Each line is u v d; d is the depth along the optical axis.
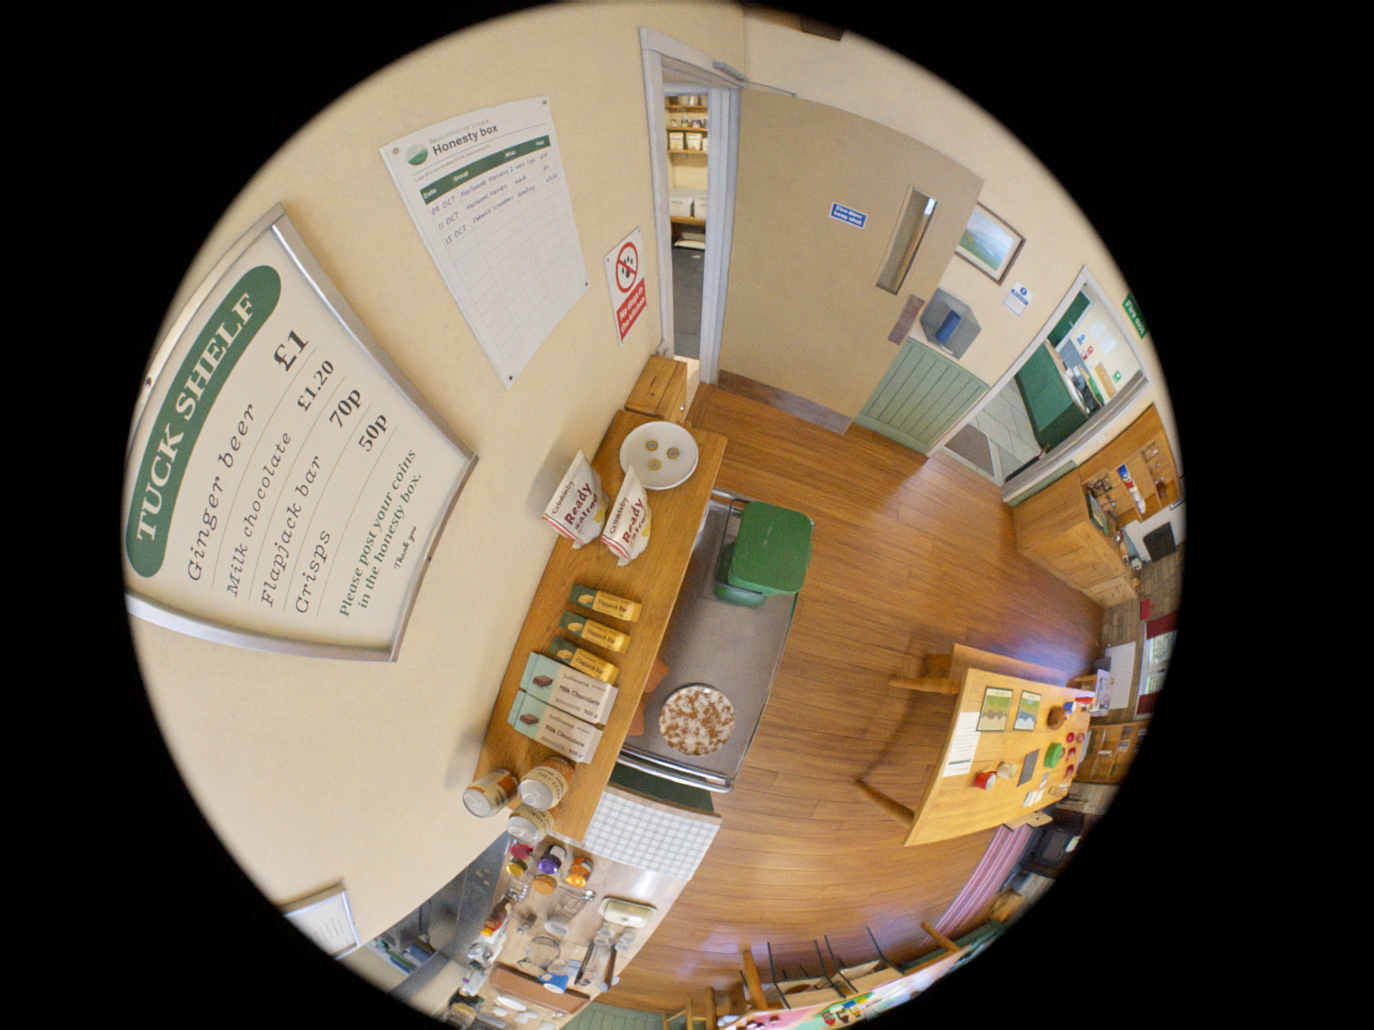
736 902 1.158
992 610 1.621
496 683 0.507
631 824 0.750
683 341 2.498
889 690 1.573
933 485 1.975
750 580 0.777
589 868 0.659
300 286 0.076
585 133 0.198
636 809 0.769
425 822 0.310
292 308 0.079
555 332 0.380
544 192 0.220
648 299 0.620
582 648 0.541
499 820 0.620
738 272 1.357
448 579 0.338
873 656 1.656
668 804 0.778
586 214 0.306
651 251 0.530
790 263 1.181
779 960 0.817
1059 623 1.425
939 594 1.723
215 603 0.066
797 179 0.751
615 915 0.567
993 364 1.076
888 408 1.883
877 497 1.974
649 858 0.702
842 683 1.627
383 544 0.227
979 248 0.588
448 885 0.611
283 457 0.115
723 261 1.362
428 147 0.082
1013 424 2.146
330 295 0.098
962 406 1.478
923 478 1.998
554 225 0.267
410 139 0.064
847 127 0.401
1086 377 1.009
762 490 2.035
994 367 1.086
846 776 1.426
